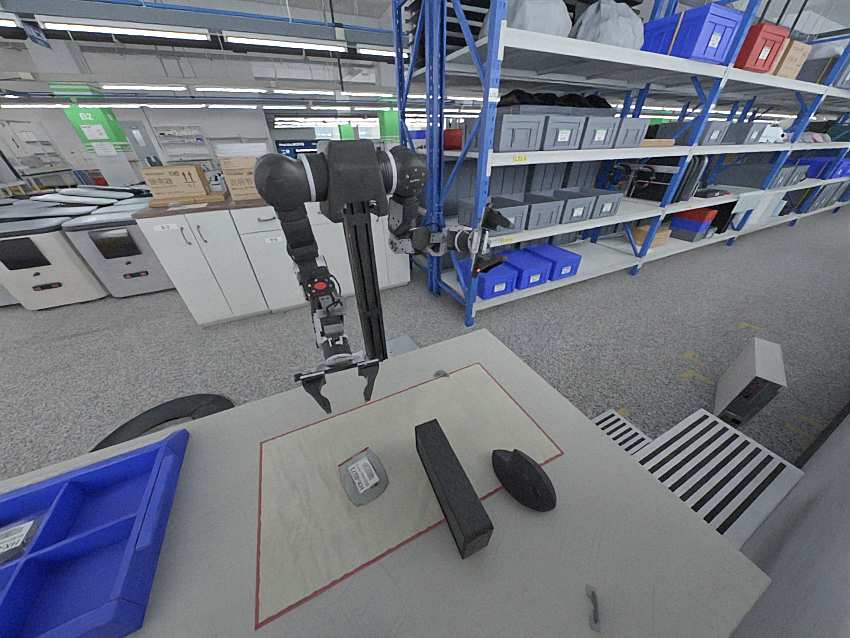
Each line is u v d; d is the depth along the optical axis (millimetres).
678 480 685
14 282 2259
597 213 2121
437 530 403
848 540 429
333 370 541
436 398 608
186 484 462
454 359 716
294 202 570
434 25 1538
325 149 564
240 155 1816
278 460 495
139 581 337
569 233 3055
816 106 2707
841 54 2624
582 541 388
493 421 556
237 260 1982
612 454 494
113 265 2432
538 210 1846
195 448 517
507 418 562
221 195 1909
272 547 387
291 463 490
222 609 336
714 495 654
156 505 386
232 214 1806
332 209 607
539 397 606
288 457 499
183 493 450
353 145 565
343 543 391
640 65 1591
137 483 459
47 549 348
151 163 4566
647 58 1586
